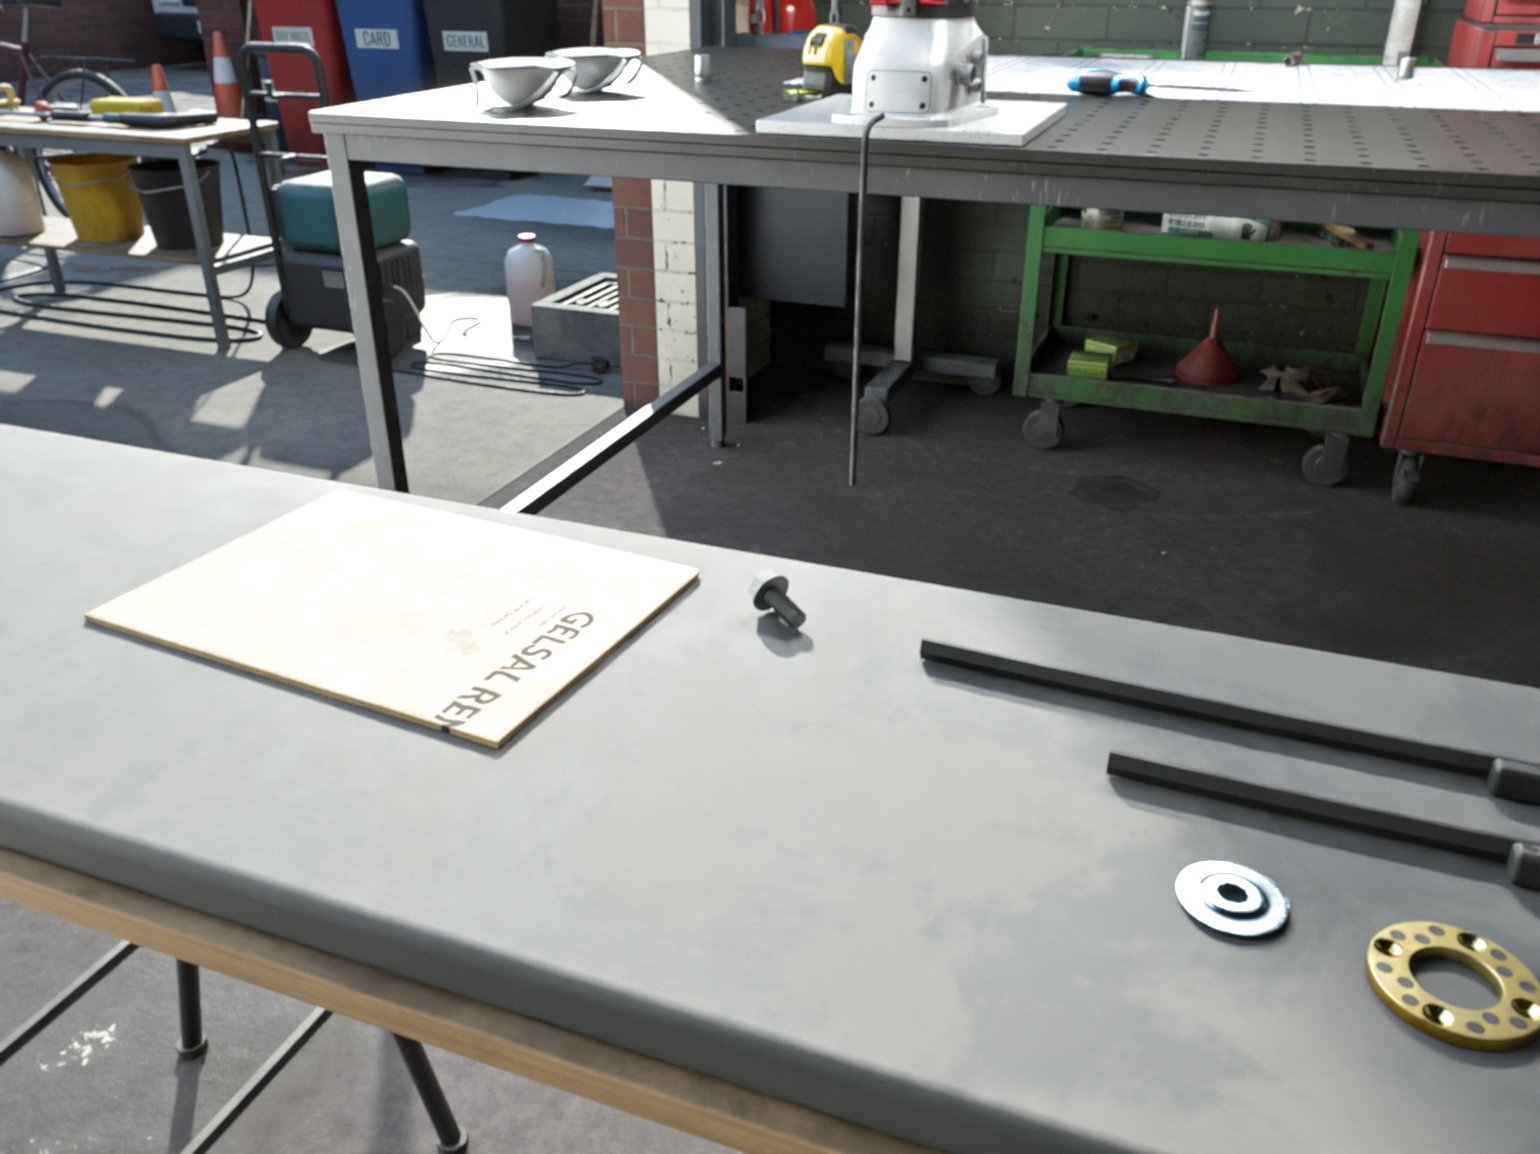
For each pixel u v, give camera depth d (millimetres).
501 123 1509
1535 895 514
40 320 4095
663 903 510
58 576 775
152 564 790
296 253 3637
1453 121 1517
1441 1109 419
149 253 3790
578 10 6775
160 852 540
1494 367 2520
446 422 3215
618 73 1778
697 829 552
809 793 576
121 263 4836
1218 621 2266
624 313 3200
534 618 717
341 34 6608
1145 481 2861
